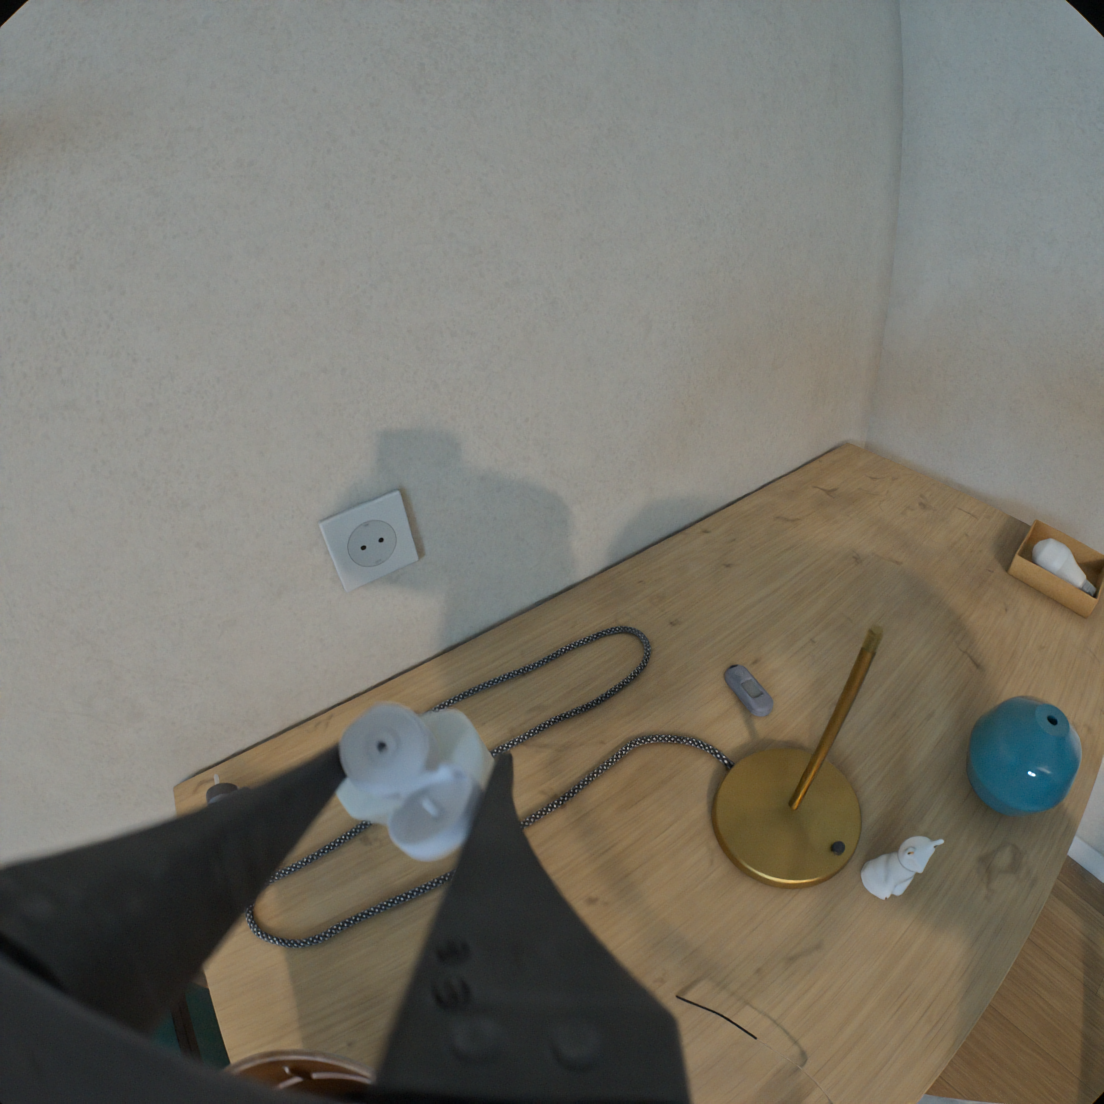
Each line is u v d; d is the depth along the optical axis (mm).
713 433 727
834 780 408
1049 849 315
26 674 345
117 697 411
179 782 492
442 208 388
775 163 549
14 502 293
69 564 341
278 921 361
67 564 339
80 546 341
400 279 402
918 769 414
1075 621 513
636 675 551
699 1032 279
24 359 259
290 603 485
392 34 285
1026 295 625
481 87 345
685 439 698
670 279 555
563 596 672
